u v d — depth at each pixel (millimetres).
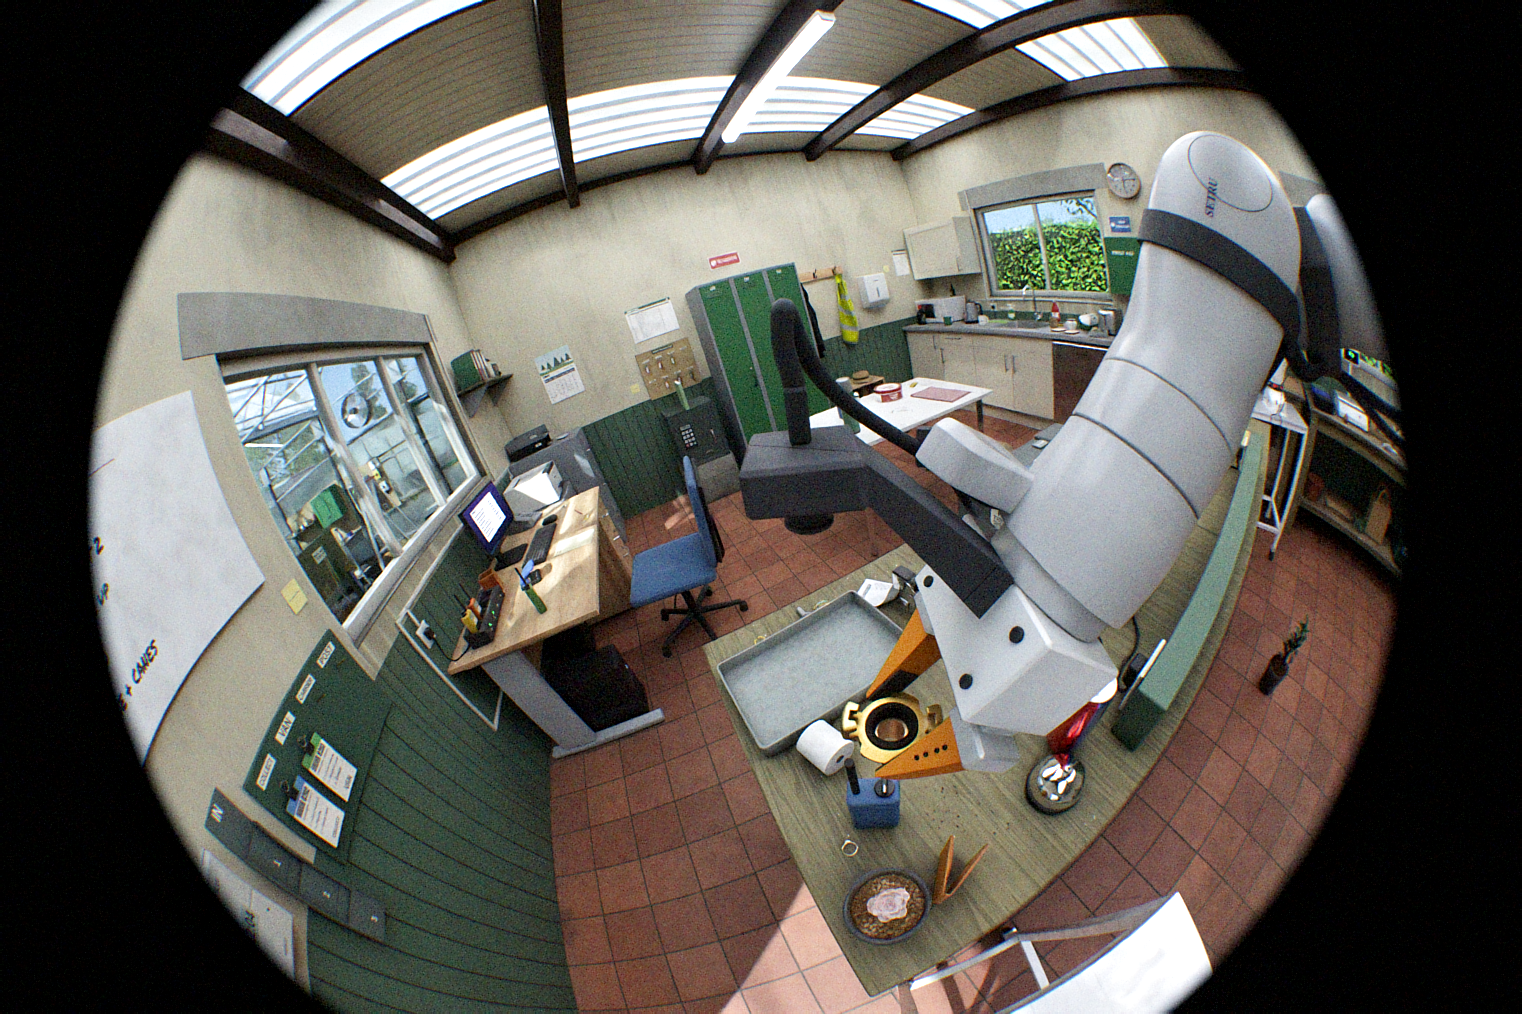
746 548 2737
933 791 395
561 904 878
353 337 1073
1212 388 63
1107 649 445
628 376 3305
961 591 128
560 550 1799
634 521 3676
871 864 337
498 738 1259
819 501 110
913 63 1366
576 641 2074
